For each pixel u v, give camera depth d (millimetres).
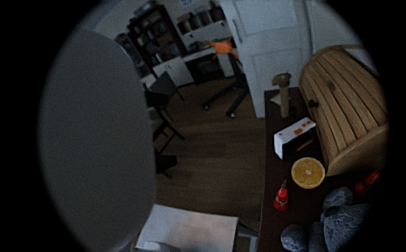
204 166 1537
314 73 388
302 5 719
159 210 529
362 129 187
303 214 249
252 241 766
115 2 2040
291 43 994
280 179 328
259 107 1605
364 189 199
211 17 2222
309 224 228
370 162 201
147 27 2419
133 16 2446
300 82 495
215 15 2284
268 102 546
